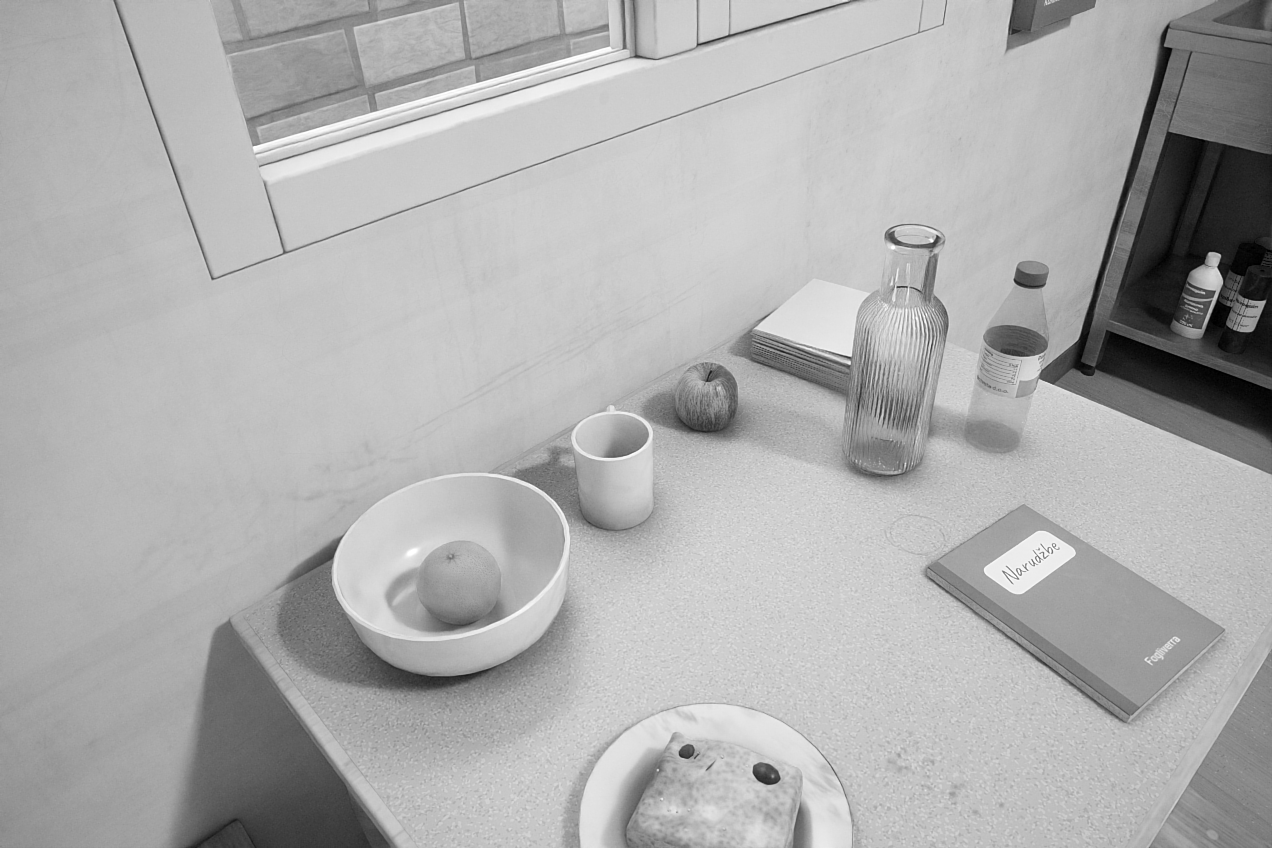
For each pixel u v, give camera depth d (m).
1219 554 0.853
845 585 0.845
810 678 0.761
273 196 0.734
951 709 0.730
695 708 0.723
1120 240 2.168
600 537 0.912
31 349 0.656
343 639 0.818
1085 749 0.694
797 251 1.291
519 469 1.006
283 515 0.874
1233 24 1.995
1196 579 0.829
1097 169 1.962
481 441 1.017
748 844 0.597
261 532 0.864
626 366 1.137
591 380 1.102
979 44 1.396
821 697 0.745
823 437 1.028
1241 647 0.764
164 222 0.683
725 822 0.610
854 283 1.440
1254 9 2.057
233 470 0.815
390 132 0.810
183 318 0.725
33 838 0.829
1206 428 2.192
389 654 0.734
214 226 0.711
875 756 0.699
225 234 0.720
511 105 0.859
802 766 0.679
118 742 0.851
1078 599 0.804
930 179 1.468
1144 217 2.127
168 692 0.867
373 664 0.793
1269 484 0.930
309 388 0.834
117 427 0.725
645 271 1.086
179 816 0.942
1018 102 1.569
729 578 0.859
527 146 0.888
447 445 0.984
